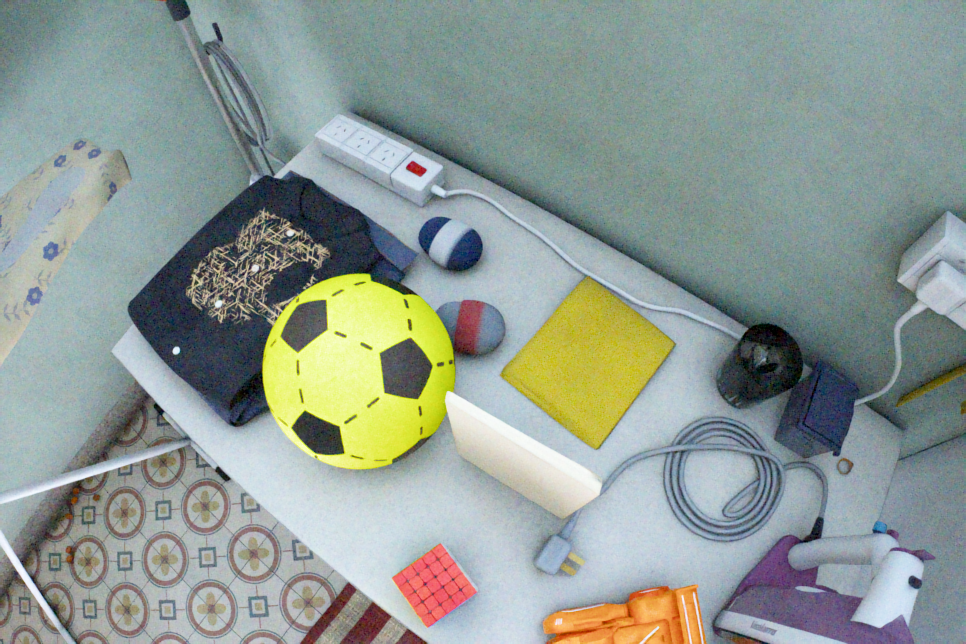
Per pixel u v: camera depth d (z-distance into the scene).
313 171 0.798
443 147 0.798
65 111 0.842
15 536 1.173
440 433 0.617
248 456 0.606
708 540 0.551
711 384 0.633
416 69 0.686
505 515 0.574
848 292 0.515
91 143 0.756
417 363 0.475
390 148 0.758
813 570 0.511
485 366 0.652
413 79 0.707
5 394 0.999
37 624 1.153
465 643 0.513
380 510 0.578
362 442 0.466
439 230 0.682
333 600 1.233
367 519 0.574
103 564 1.251
